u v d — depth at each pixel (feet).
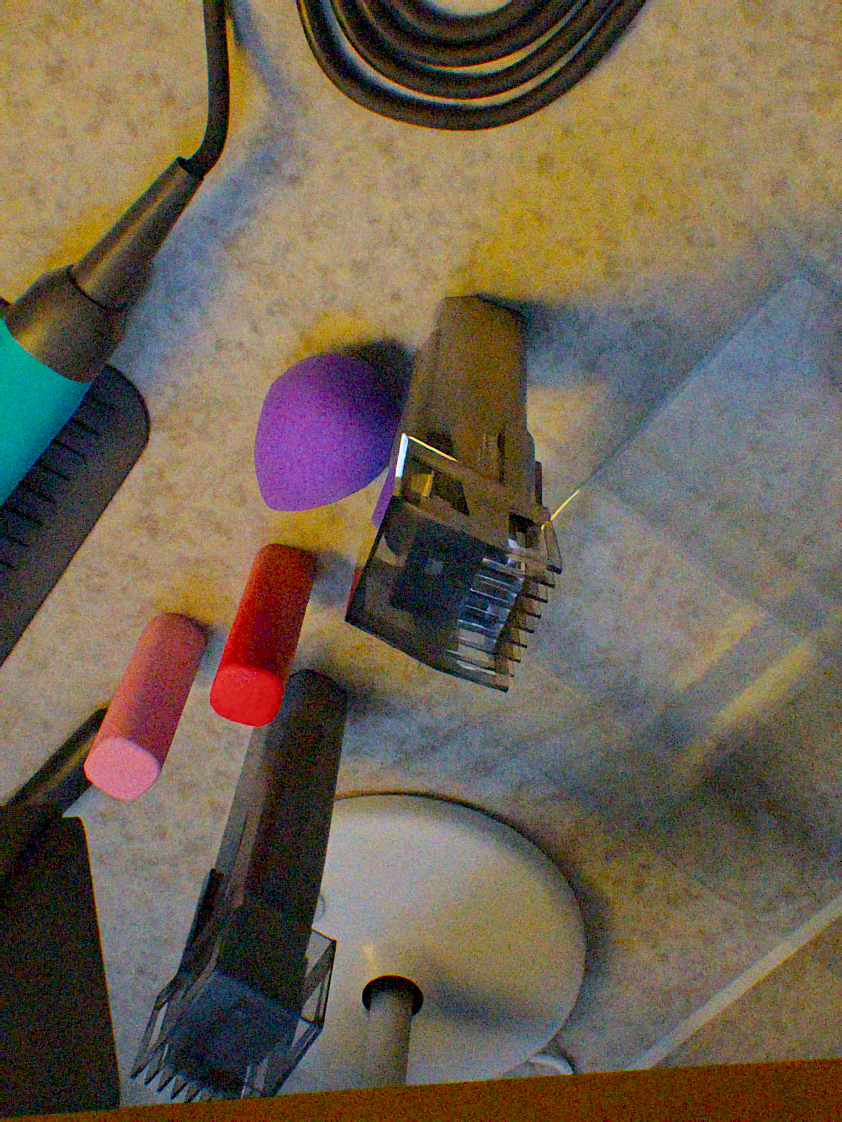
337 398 1.426
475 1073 1.909
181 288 1.502
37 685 1.728
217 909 1.380
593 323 1.500
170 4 1.378
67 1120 0.210
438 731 1.732
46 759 1.775
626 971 1.886
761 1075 0.208
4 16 1.389
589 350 1.513
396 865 1.755
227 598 1.664
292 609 1.527
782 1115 0.198
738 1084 0.206
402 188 1.446
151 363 1.540
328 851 1.756
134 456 1.580
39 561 1.643
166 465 1.592
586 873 1.818
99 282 1.380
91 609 1.678
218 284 1.498
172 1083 2.011
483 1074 1.911
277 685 1.423
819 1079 0.206
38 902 0.387
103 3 1.380
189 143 1.435
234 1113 0.208
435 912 1.775
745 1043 1.816
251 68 1.401
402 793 1.775
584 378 1.527
